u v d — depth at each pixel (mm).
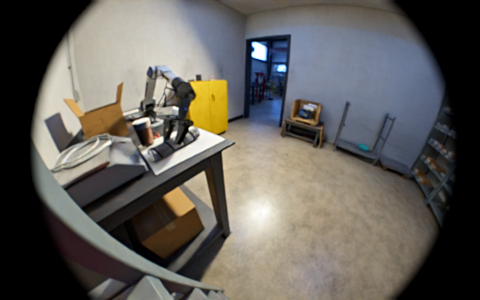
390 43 1027
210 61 2271
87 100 924
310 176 1629
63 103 392
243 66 3070
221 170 598
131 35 1026
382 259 567
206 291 283
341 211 1111
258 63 12506
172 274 152
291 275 665
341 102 2118
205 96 2012
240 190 1424
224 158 1966
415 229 640
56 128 293
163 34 1362
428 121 1020
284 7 1793
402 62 1032
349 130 2220
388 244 657
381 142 1837
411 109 1221
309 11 1596
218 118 2438
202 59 2115
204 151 469
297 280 627
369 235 806
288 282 623
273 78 14078
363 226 906
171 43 1535
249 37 2610
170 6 1171
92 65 812
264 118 3860
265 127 3177
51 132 244
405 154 1525
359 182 1468
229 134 2748
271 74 14445
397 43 937
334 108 2258
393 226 793
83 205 180
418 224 667
